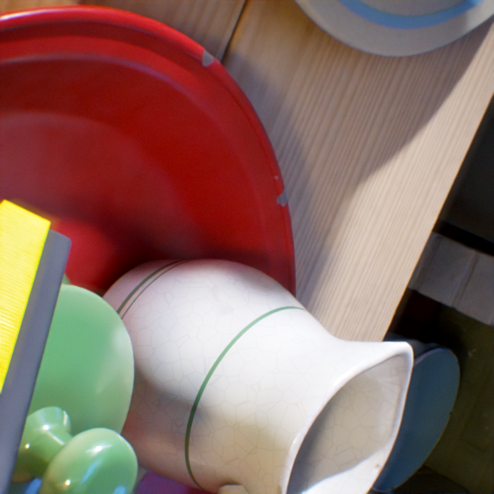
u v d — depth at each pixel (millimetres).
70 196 322
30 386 64
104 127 319
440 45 399
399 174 460
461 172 870
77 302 248
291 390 302
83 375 252
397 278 495
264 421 302
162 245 362
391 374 330
